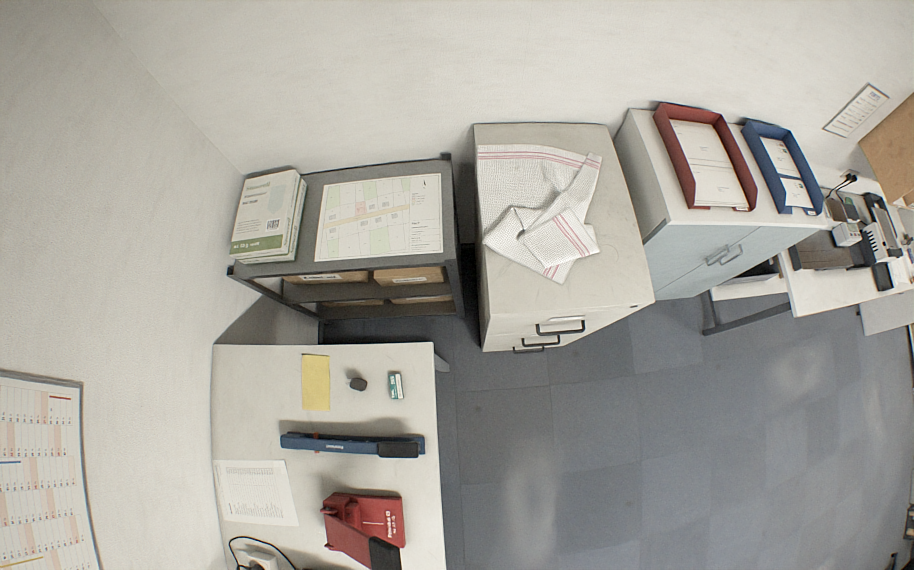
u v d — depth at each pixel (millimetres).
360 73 765
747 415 1563
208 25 506
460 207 1507
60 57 267
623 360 1723
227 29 537
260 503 753
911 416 1278
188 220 817
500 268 828
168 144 696
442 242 1028
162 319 698
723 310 1779
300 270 1016
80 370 407
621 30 638
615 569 1342
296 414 841
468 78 816
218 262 971
